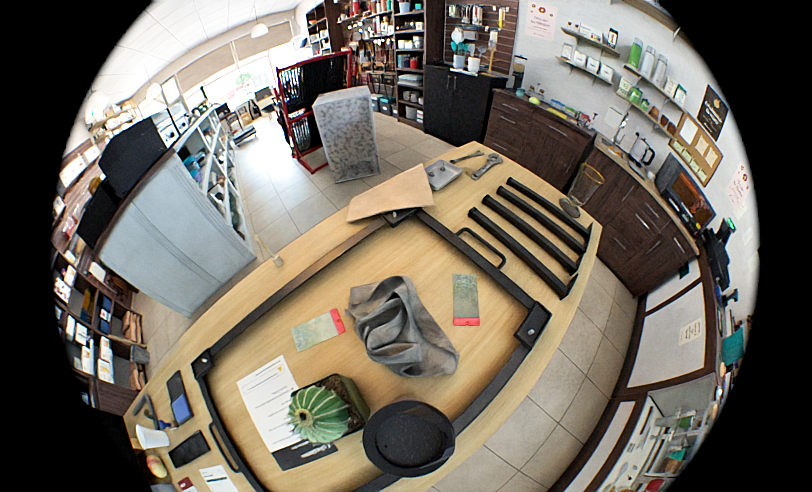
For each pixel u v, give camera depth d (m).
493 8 0.882
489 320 0.351
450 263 0.421
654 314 0.740
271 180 2.115
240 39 2.140
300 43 3.419
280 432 0.226
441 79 1.729
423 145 2.350
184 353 0.275
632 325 0.978
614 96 0.741
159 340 0.918
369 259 0.431
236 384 0.266
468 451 0.218
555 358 0.990
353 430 0.196
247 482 0.130
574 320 1.114
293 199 1.868
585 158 1.379
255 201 1.912
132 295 1.028
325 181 1.997
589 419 0.673
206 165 1.124
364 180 1.966
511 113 1.429
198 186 0.829
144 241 0.570
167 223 0.699
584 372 0.888
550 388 0.885
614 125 0.916
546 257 0.421
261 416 0.238
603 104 0.886
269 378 0.285
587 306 1.157
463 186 0.558
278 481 0.157
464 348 0.325
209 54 1.799
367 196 0.524
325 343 0.333
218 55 2.041
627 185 0.833
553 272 0.398
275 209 1.805
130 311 0.795
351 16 1.737
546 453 0.622
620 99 0.707
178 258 0.868
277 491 0.139
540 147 1.426
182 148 1.024
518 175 0.599
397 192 0.501
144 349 0.785
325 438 0.155
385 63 2.204
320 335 0.340
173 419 0.159
